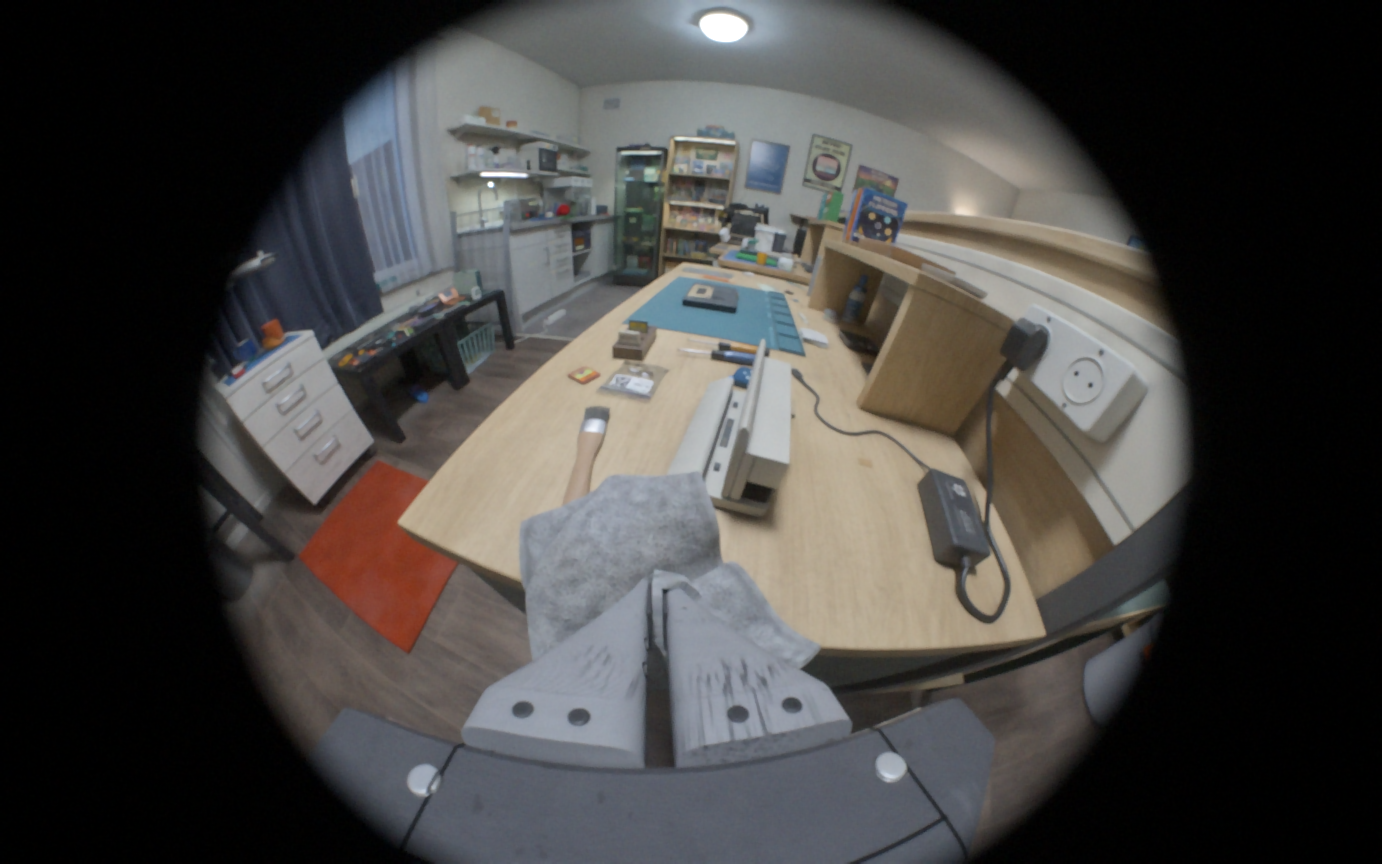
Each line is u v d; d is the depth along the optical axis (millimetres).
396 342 1011
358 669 466
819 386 372
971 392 287
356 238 841
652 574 116
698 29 927
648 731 577
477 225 1707
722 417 261
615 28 890
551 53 1095
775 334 486
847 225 500
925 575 185
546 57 1140
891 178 2125
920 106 1203
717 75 1621
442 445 1174
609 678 56
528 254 1842
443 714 483
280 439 539
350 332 1021
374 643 542
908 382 304
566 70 1426
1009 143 998
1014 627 147
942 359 273
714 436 234
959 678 539
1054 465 184
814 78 1366
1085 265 126
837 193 784
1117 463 109
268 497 678
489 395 1483
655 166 2517
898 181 2123
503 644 672
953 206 2085
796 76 1406
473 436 238
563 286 2462
